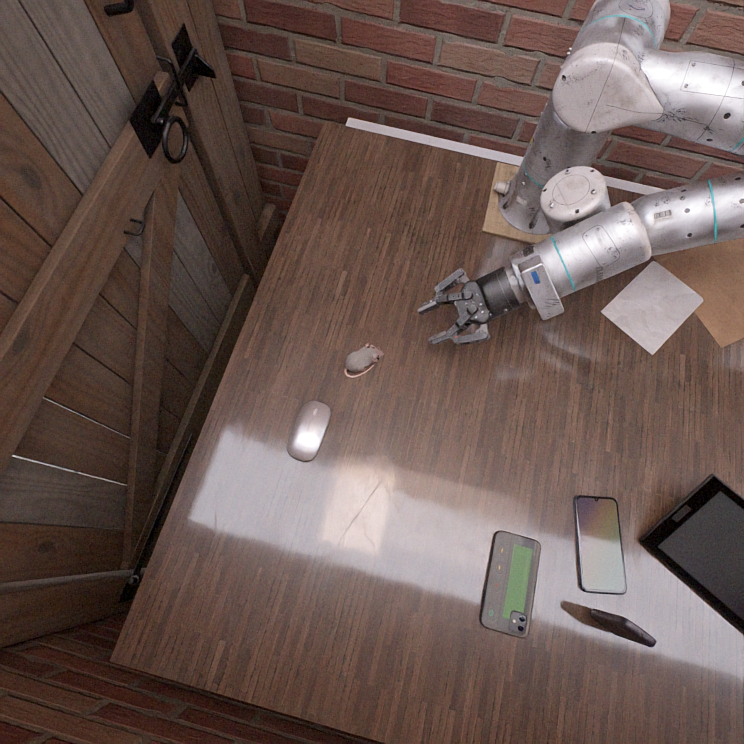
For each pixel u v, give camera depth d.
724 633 0.797
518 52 1.017
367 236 1.040
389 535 0.830
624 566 0.818
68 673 0.839
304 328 0.959
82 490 1.010
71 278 0.789
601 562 0.819
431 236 1.046
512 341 0.966
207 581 0.795
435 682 0.757
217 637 0.768
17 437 0.763
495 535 0.827
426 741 0.730
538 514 0.852
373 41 1.077
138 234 0.889
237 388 0.911
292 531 0.827
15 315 0.718
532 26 0.964
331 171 1.097
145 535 1.313
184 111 1.014
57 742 0.624
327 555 0.816
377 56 1.107
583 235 0.728
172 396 1.306
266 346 0.943
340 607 0.789
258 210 1.675
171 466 1.363
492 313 0.818
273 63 1.195
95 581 1.120
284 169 1.542
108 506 1.129
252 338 0.948
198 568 0.801
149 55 0.868
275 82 1.245
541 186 0.943
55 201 0.745
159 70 0.906
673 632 0.794
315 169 1.097
